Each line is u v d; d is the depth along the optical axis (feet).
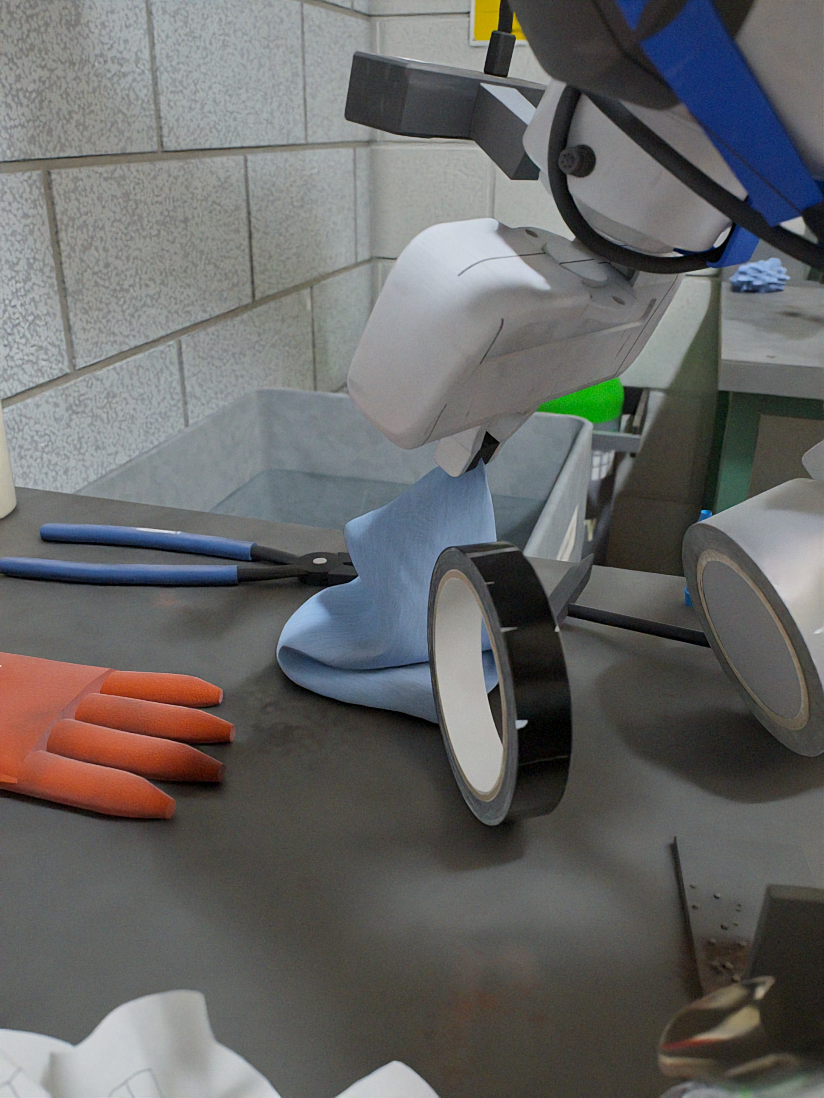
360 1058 0.900
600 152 1.040
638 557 6.443
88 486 2.951
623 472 6.223
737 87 0.672
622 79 0.682
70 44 3.036
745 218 0.905
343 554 1.891
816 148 0.757
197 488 3.610
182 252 3.903
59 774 1.226
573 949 1.025
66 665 1.475
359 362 1.119
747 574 1.217
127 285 3.560
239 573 1.823
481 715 1.322
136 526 2.096
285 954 1.017
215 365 4.316
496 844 1.178
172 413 4.009
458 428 1.205
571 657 1.593
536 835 1.193
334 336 5.687
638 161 1.028
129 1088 0.773
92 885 1.106
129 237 3.525
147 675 1.458
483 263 1.052
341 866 1.142
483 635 1.531
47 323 3.144
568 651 1.611
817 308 4.690
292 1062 0.895
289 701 1.469
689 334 5.719
